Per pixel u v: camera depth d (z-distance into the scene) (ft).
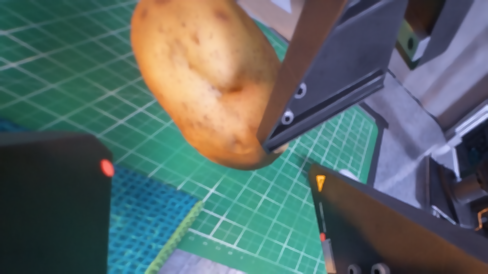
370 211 0.191
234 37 0.210
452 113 2.099
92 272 0.170
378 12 0.180
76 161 0.166
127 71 0.599
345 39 0.188
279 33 1.114
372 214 0.188
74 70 0.527
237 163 0.307
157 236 0.463
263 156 0.305
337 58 0.203
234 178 0.668
